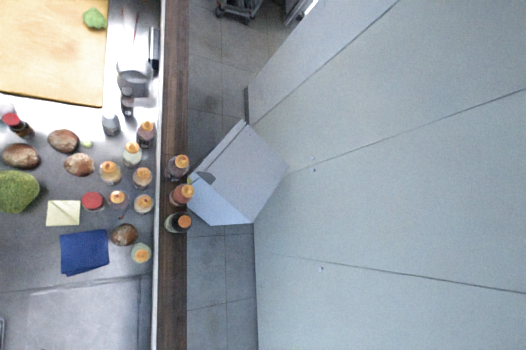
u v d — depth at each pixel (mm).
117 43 1148
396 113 1052
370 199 1152
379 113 1126
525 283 689
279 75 1939
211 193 1386
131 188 1075
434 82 922
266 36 2849
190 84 2263
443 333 863
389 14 1101
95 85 1054
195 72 2309
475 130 805
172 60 1105
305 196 1590
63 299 861
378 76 1138
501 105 751
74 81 1017
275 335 1838
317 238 1470
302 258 1595
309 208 1549
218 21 2542
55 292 853
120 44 1154
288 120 1800
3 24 929
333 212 1363
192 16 2396
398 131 1041
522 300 693
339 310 1292
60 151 947
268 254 1981
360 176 1209
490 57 779
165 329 909
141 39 1209
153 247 985
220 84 2425
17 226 870
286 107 1831
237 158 1417
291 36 1807
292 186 1723
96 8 1104
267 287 1973
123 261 1013
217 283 2077
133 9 1214
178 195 882
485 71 789
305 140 1612
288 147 1787
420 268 939
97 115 1056
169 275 948
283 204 1816
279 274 1824
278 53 1967
